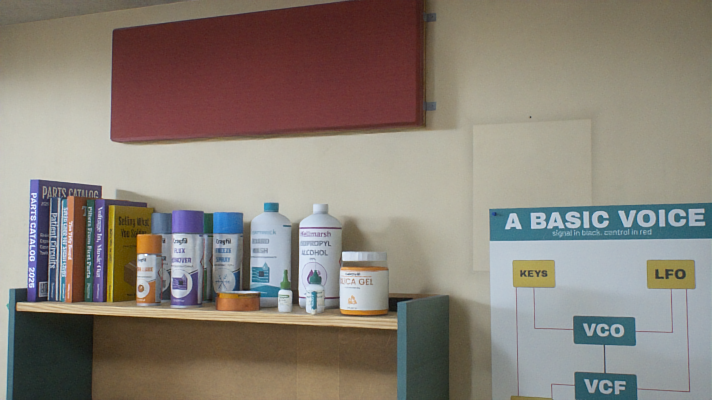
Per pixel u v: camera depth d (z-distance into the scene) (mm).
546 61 1641
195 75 1909
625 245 1564
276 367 1821
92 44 2097
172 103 1931
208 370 1890
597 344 1575
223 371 1874
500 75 1676
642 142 1562
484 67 1690
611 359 1563
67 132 2116
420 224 1728
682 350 1515
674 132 1540
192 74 1913
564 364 1597
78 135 2101
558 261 1611
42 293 1833
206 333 1897
